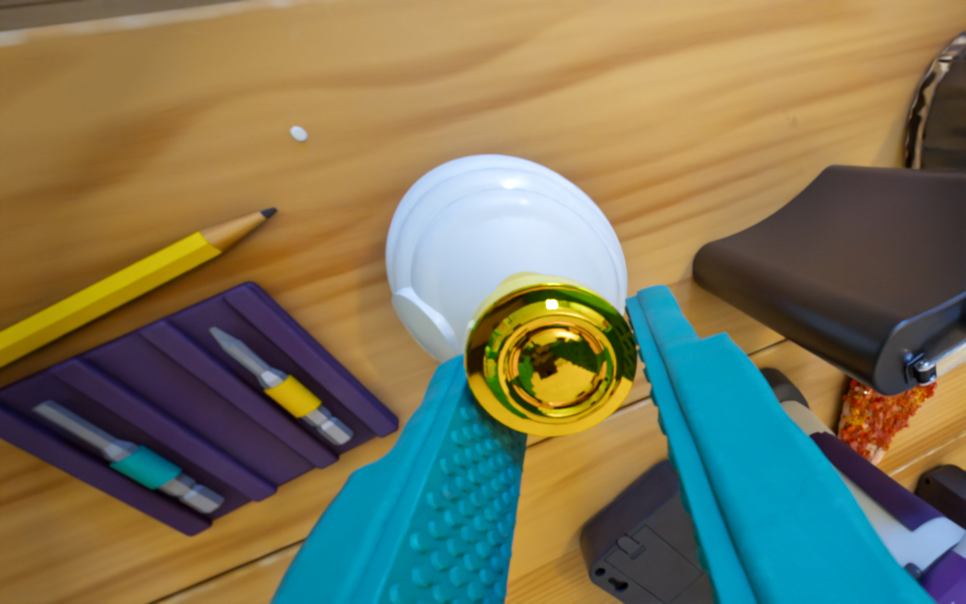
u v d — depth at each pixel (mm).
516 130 155
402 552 56
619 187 178
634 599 247
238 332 145
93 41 110
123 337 134
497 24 140
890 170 182
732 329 235
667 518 233
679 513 234
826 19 182
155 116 120
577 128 163
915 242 148
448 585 62
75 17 512
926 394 301
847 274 146
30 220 119
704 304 221
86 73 112
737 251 186
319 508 187
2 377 130
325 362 156
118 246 128
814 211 195
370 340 166
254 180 133
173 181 127
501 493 89
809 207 200
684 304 216
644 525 229
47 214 120
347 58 130
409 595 54
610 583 236
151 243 130
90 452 143
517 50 145
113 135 118
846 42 190
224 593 186
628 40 157
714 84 176
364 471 73
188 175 127
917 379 125
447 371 97
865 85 203
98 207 123
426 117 143
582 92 158
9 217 117
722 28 168
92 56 111
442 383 93
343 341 162
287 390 151
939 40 208
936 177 163
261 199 136
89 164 119
